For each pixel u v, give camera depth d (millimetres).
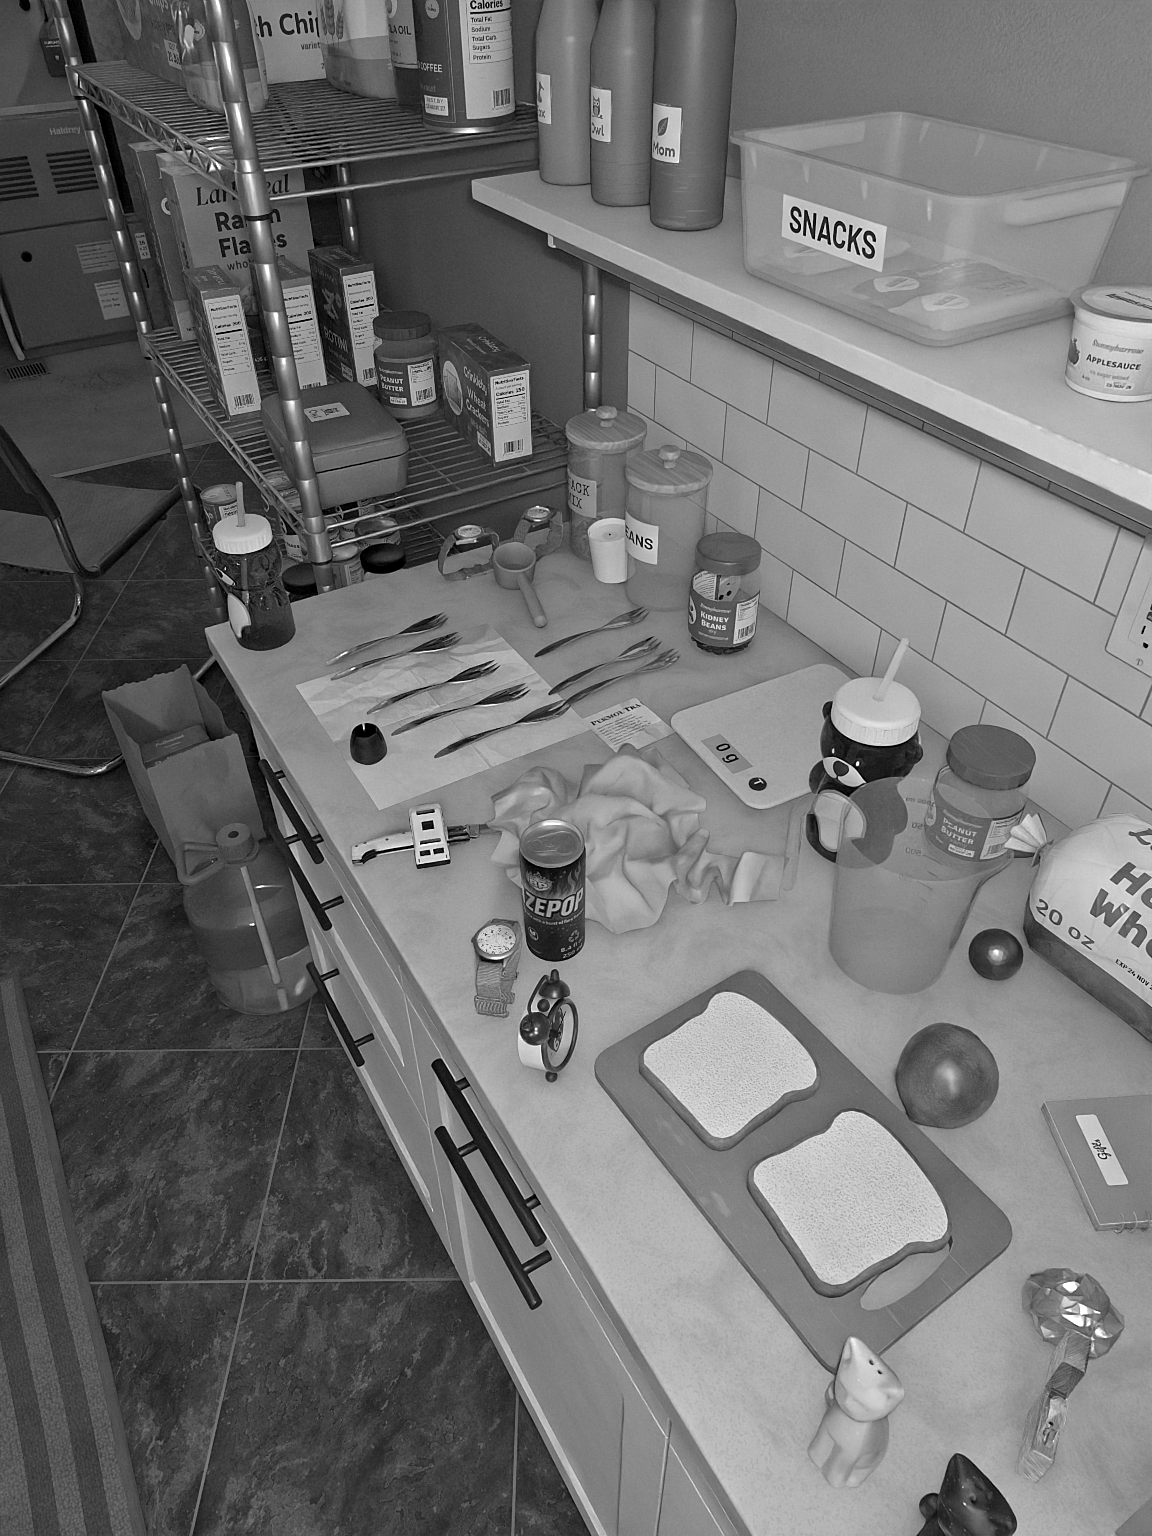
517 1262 934
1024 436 658
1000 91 854
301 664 1266
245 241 1675
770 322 820
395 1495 1406
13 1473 1427
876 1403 568
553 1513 1389
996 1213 739
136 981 2053
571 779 1104
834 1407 608
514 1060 848
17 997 2021
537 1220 940
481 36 1184
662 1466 850
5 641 2949
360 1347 1546
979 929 946
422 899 980
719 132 937
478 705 1193
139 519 2527
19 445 3932
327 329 1716
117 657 2884
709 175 954
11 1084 1879
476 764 1124
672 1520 883
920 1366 675
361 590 1392
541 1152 788
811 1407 658
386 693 1220
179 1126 1818
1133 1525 591
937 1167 765
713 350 1264
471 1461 1435
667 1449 827
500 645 1291
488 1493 1407
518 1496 1404
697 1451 649
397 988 1153
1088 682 963
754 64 1069
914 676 1157
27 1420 1475
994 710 1073
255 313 1742
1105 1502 618
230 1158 1772
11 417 4130
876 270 755
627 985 903
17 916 2183
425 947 937
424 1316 1578
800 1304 694
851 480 1138
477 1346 1545
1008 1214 749
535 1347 1221
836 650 1256
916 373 715
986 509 996
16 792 2472
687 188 957
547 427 1710
